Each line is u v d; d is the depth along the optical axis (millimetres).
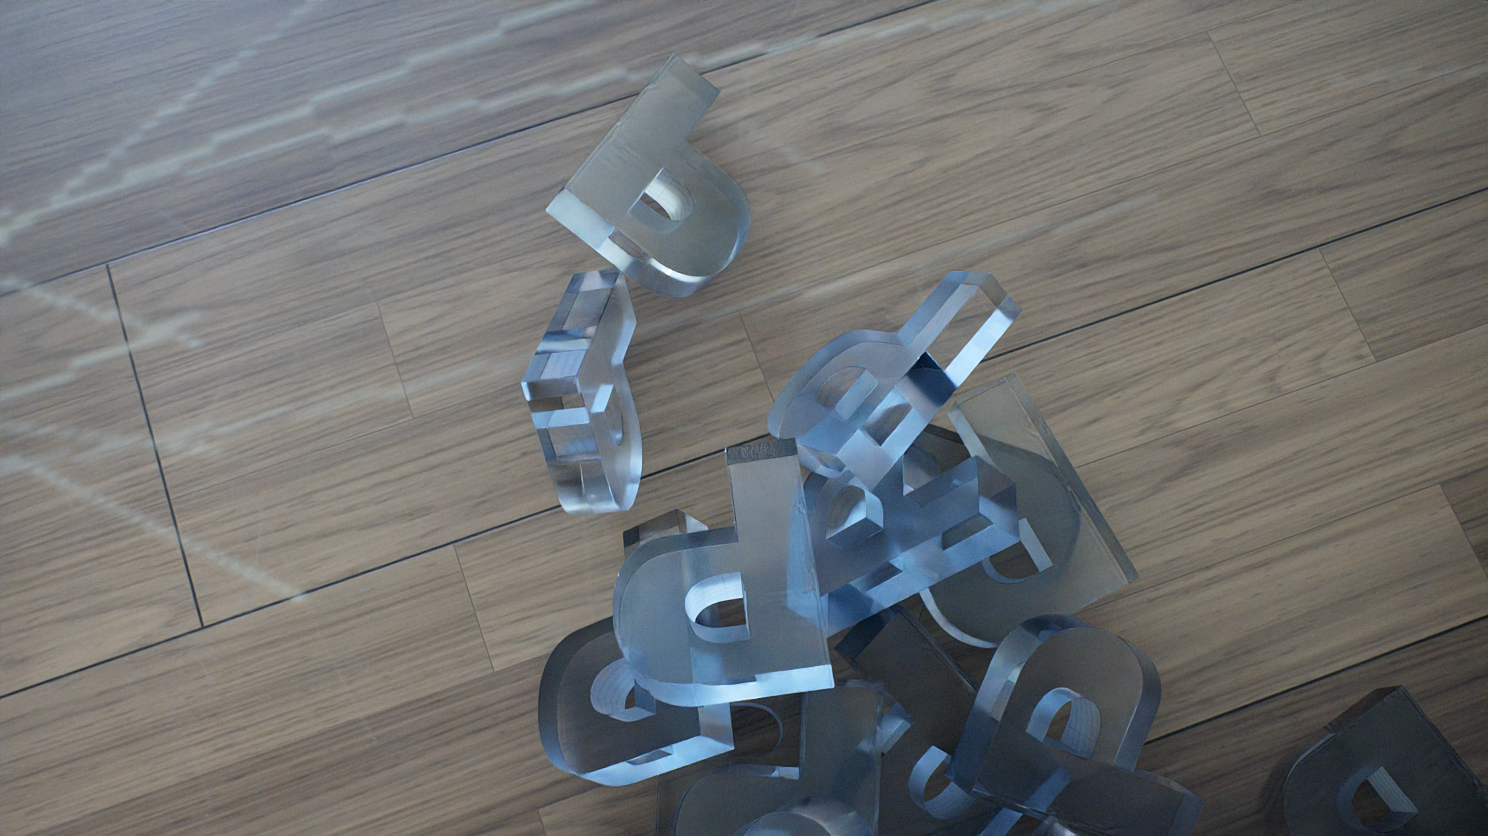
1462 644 649
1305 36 734
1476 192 710
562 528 664
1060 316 692
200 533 664
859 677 646
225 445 676
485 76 728
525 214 707
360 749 637
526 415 679
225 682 645
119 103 724
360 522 665
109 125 721
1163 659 648
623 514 666
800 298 695
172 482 671
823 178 712
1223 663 647
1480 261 700
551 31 735
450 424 678
